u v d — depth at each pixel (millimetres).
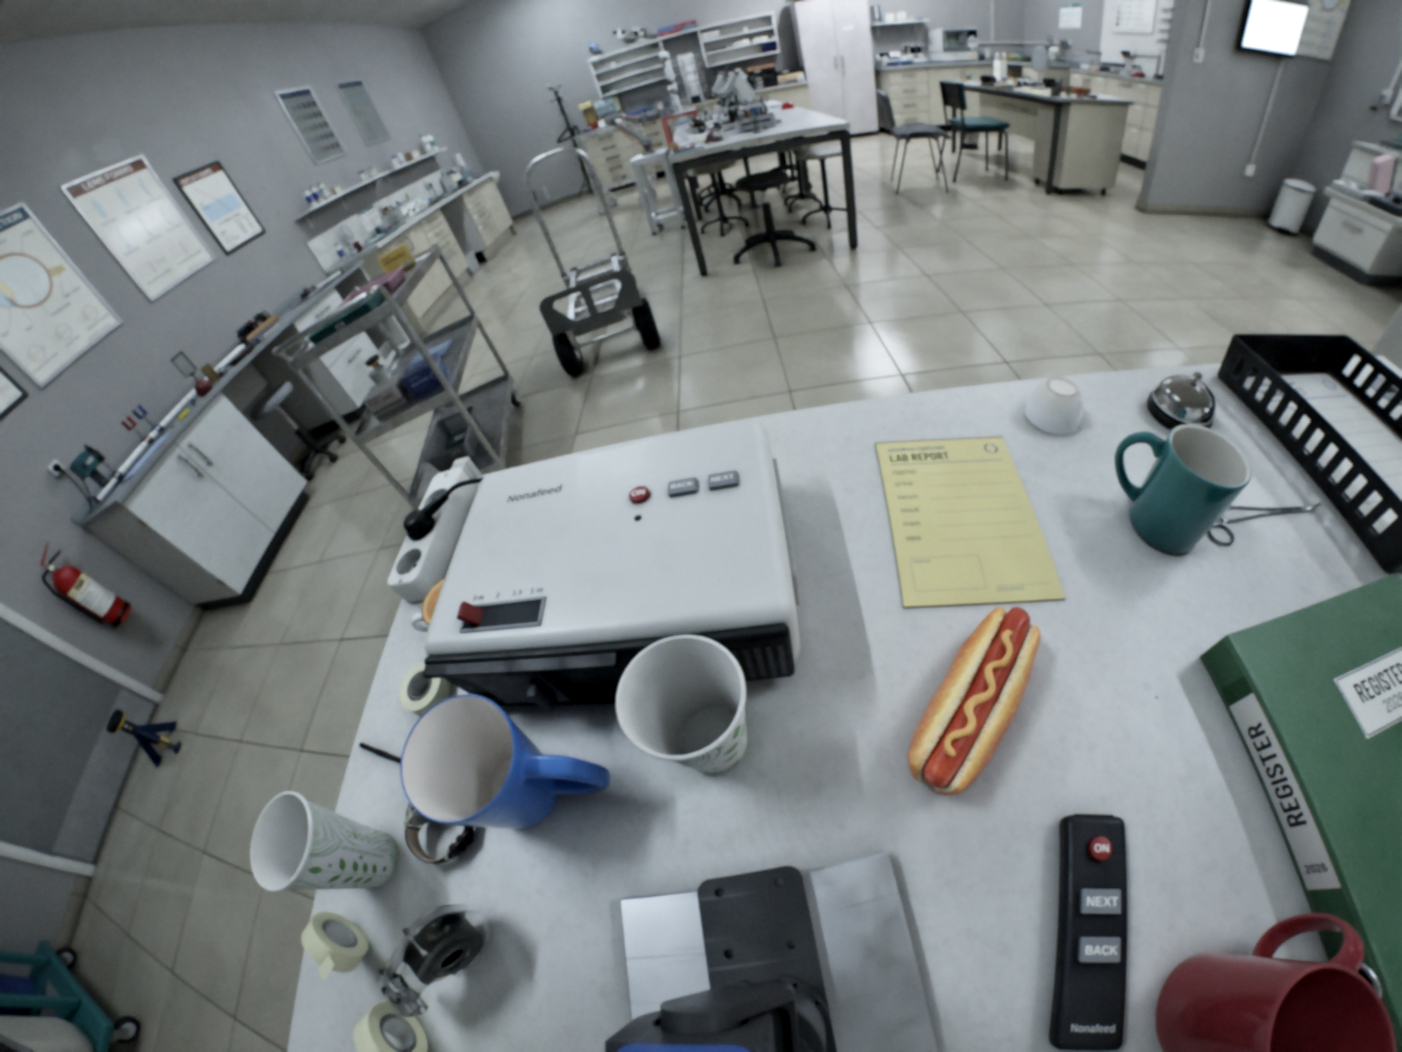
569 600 357
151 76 1450
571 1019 252
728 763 322
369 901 330
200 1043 747
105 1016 691
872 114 4773
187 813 1296
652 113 2937
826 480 493
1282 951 141
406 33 3821
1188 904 186
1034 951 210
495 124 5214
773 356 1997
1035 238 2252
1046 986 194
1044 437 449
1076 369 1505
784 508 388
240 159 2227
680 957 257
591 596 353
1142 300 1675
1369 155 998
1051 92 2185
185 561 1695
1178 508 297
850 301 2160
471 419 1574
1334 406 330
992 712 277
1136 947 186
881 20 3931
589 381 2268
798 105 4669
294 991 851
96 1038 625
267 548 2162
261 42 2127
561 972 275
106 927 1018
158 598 1857
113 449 1649
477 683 366
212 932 981
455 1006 267
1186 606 300
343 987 283
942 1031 199
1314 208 1626
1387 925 100
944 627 363
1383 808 134
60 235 1232
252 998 840
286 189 2669
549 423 2124
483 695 413
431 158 4525
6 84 766
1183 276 1730
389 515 2058
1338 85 1090
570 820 347
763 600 314
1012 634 295
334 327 1255
